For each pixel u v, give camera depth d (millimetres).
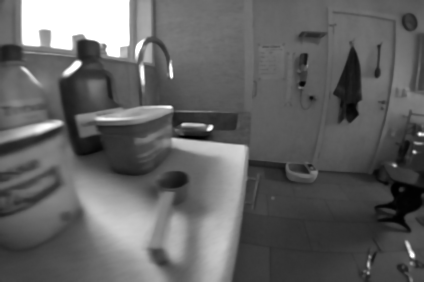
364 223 870
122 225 131
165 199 140
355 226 870
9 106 147
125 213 147
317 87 1493
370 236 748
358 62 1198
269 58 1574
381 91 1233
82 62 268
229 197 175
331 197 1245
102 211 146
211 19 766
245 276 693
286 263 734
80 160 268
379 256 590
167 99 1002
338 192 1296
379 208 964
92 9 588
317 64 1422
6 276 54
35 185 90
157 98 448
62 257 86
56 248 92
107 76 343
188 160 276
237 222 141
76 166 243
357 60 1203
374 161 1439
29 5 329
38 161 94
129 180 210
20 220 78
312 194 1333
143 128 205
